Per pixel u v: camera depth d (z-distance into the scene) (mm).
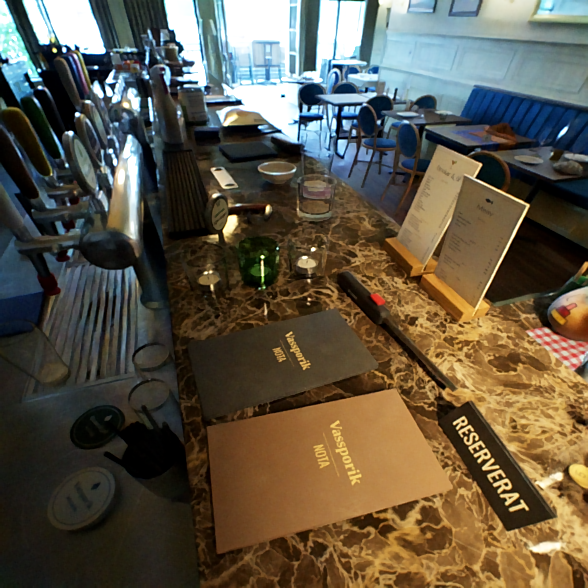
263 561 277
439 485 316
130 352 749
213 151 1122
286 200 827
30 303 852
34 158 573
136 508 509
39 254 492
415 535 292
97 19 5738
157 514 504
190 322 494
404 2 4543
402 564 276
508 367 438
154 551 468
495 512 306
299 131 4550
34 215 543
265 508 299
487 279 446
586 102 2848
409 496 309
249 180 925
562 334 792
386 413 375
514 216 372
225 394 391
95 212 463
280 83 9700
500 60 3477
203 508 306
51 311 847
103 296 896
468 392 408
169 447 526
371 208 801
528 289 2345
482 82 3726
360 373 426
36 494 521
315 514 296
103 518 498
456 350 460
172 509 509
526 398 402
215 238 681
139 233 499
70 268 1022
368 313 503
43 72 4068
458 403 396
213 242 668
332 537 290
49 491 525
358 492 311
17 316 814
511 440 361
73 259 1028
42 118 621
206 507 307
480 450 328
